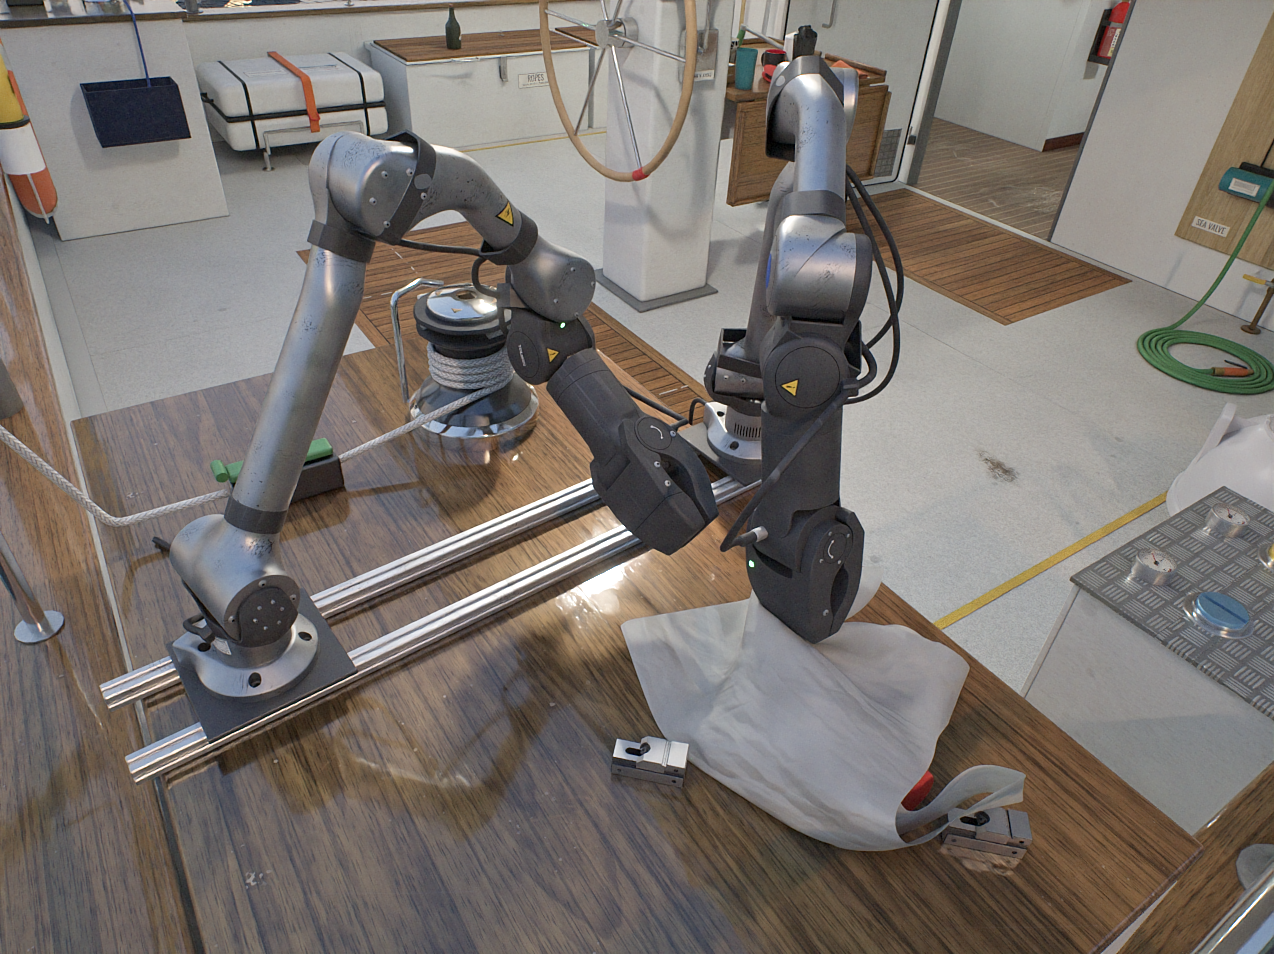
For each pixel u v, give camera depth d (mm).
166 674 791
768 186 3295
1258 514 1455
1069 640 1356
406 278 3417
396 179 634
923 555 2239
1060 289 3627
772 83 756
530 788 736
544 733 781
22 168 2207
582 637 875
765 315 958
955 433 2708
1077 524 2371
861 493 2438
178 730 765
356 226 674
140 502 1010
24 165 2205
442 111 4641
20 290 1852
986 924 661
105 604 1149
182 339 2953
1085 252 3937
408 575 922
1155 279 3715
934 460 2585
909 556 2233
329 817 706
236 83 4061
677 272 3335
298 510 1012
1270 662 1188
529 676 832
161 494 1023
